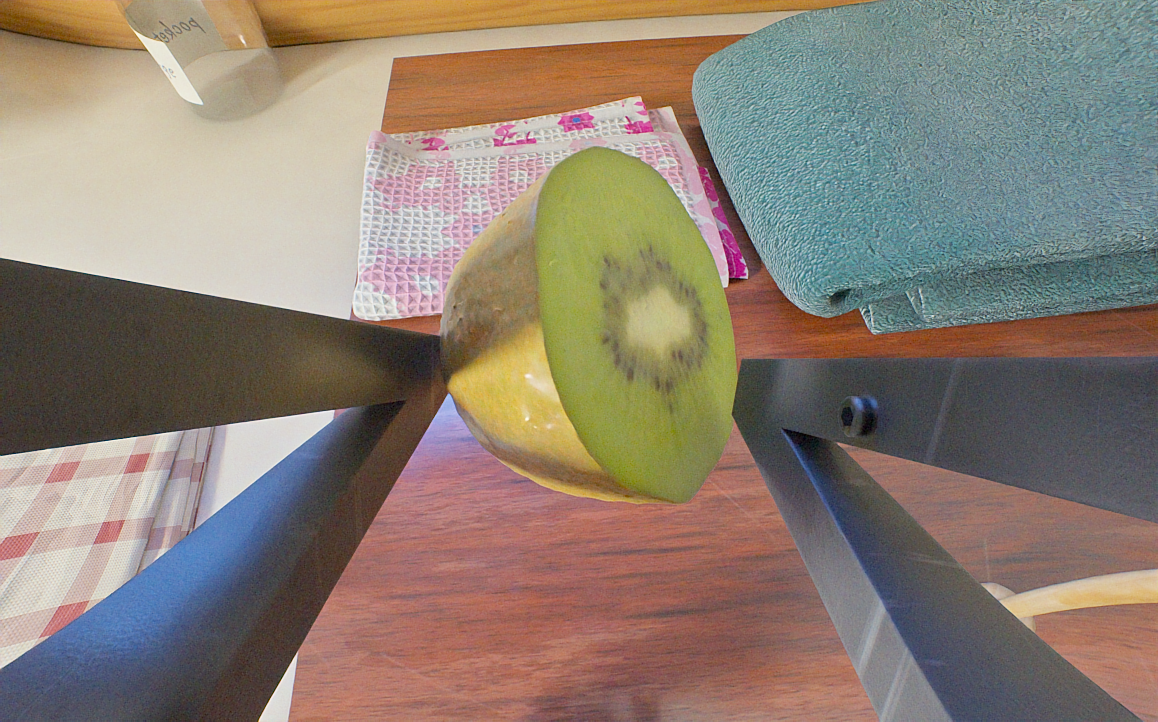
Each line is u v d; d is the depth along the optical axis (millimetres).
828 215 307
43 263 368
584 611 249
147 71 483
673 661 238
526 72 464
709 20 502
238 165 416
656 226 96
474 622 248
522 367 69
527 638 244
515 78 460
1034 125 326
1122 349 311
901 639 56
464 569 260
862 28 380
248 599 54
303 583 60
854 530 67
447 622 248
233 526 62
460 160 388
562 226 74
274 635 56
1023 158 312
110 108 456
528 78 459
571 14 497
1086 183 298
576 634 244
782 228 321
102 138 436
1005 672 54
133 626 52
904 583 61
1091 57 345
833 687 231
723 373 107
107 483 279
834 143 326
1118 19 352
